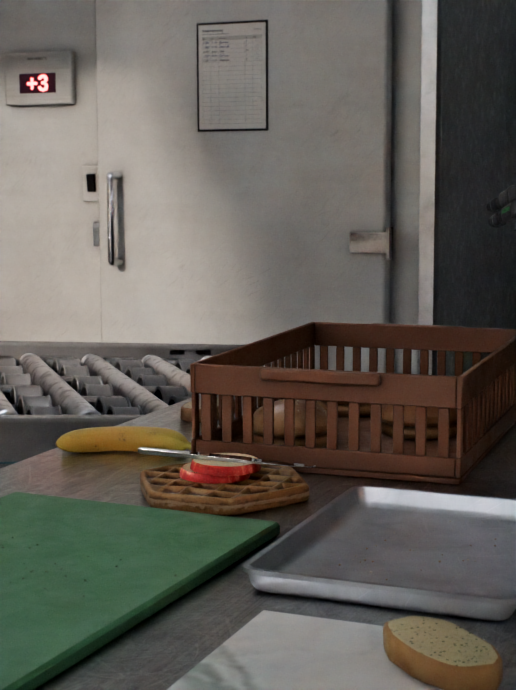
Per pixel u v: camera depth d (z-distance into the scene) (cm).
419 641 87.9
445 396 140.3
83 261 406.5
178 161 381.5
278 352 177.7
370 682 85.9
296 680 86.3
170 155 382.3
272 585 104.0
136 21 381.0
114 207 385.5
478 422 150.9
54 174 406.6
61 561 109.1
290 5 362.5
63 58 396.8
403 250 366.7
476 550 115.6
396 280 368.5
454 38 374.4
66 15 397.9
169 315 389.0
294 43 363.4
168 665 89.5
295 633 95.2
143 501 134.7
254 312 378.3
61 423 243.2
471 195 403.6
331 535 120.6
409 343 187.8
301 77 363.9
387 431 163.0
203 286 383.5
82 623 93.9
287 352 181.3
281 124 367.9
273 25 365.1
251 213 374.8
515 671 88.2
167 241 386.2
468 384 142.9
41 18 401.4
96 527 119.6
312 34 361.1
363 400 143.6
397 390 142.1
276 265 373.9
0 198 415.2
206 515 123.7
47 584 102.9
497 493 137.5
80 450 157.6
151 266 389.2
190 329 386.9
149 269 389.6
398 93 361.5
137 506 127.1
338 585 101.6
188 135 379.3
